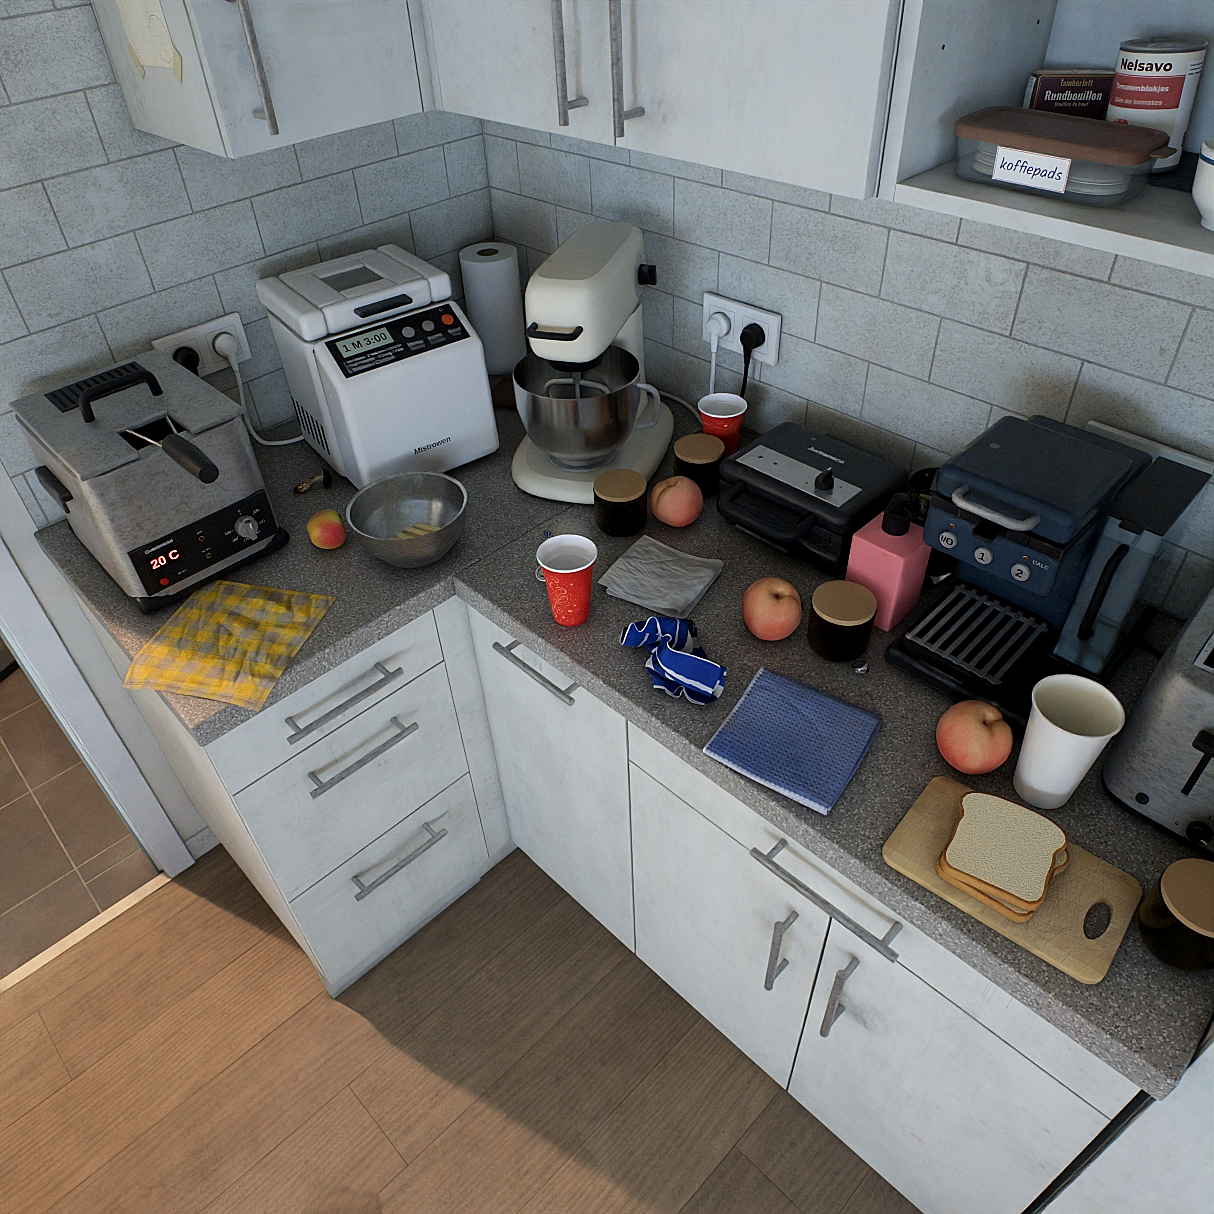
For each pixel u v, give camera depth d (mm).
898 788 990
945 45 808
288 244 1537
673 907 1413
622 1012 1716
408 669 1392
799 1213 1444
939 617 1145
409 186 1651
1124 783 932
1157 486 973
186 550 1248
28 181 1225
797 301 1379
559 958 1806
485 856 1802
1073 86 902
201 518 1244
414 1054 1669
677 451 1404
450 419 1450
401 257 1488
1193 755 855
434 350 1386
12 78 1157
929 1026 1044
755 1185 1479
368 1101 1607
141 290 1400
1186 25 851
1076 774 911
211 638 1225
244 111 1086
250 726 1216
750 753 1023
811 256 1321
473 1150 1538
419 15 1188
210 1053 1681
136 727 1757
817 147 873
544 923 1866
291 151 1468
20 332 1304
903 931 988
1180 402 1047
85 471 1110
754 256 1396
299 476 1538
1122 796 940
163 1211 1476
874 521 1158
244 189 1442
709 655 1163
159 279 1412
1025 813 915
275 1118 1588
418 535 1350
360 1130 1569
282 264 1546
